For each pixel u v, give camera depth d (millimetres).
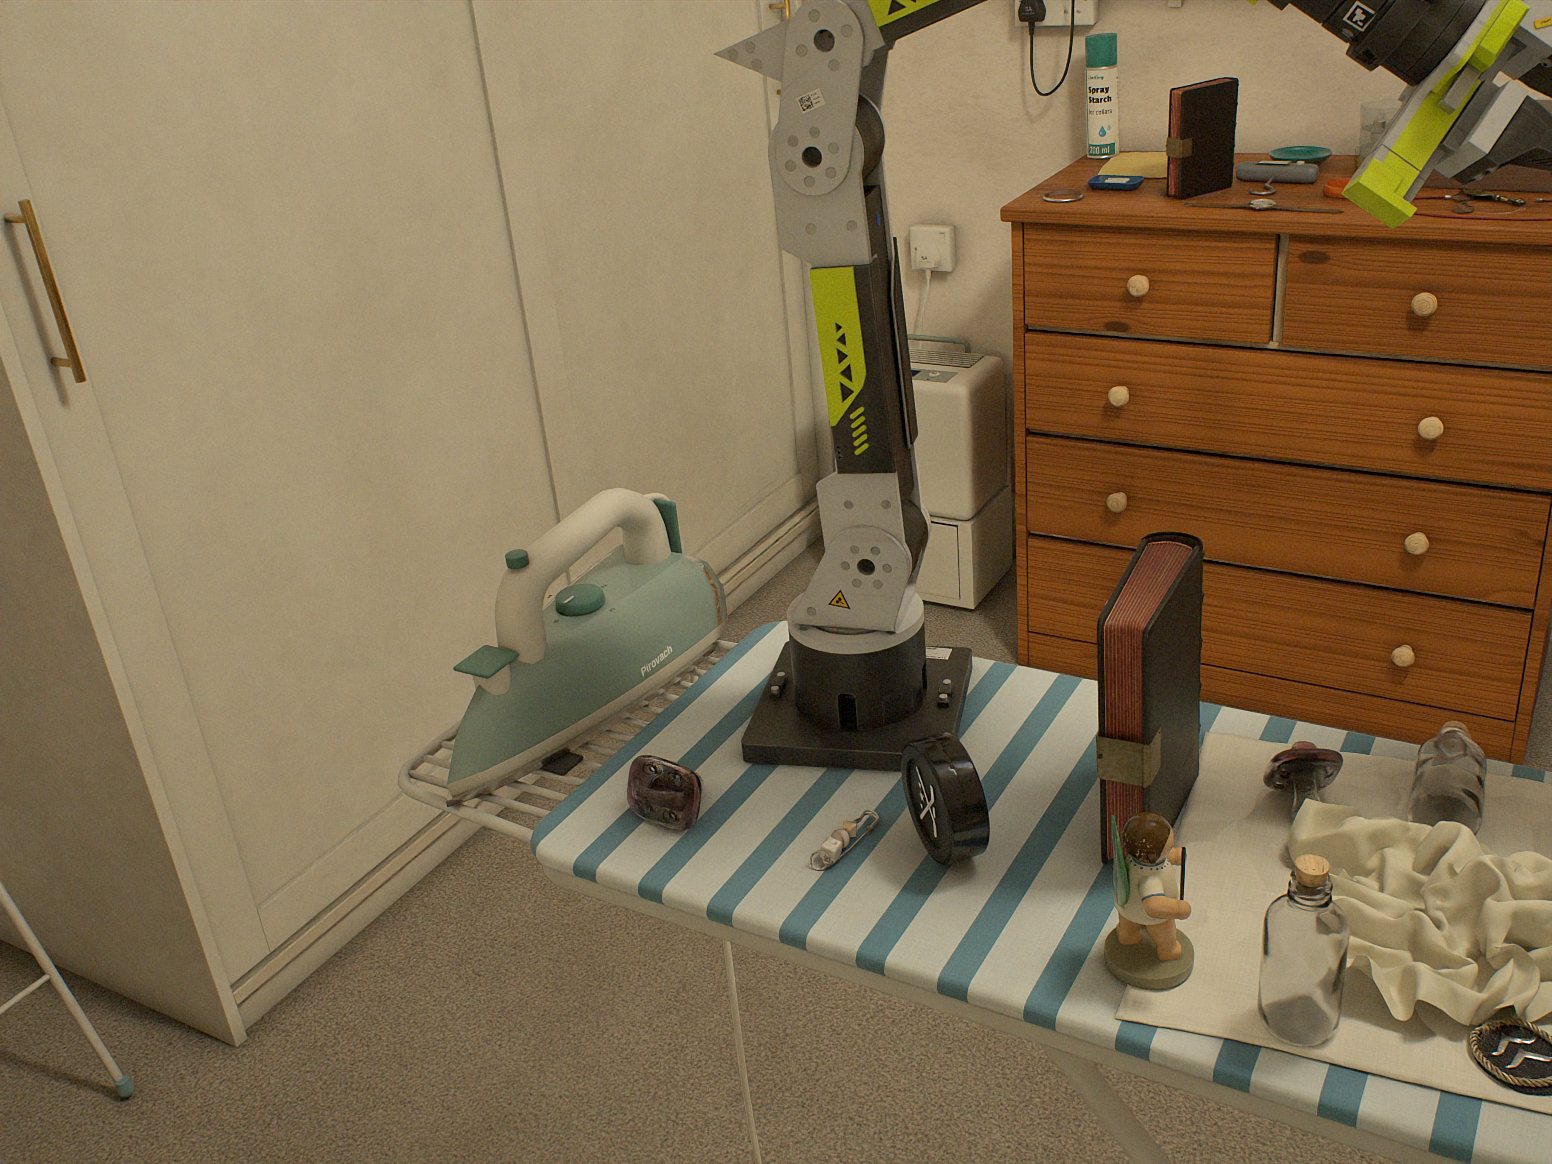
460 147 2134
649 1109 1850
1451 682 2329
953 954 811
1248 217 2159
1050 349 2427
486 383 2264
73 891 2059
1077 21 2582
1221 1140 1731
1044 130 2731
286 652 1999
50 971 1889
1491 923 744
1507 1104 687
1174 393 2352
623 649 1079
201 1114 1909
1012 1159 1732
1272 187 2280
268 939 2043
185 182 1746
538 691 1030
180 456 1801
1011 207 2339
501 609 1019
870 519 935
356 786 2157
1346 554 2324
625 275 2573
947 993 796
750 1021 1972
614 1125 1832
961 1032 1921
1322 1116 704
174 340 1767
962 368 2808
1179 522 2446
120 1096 1950
